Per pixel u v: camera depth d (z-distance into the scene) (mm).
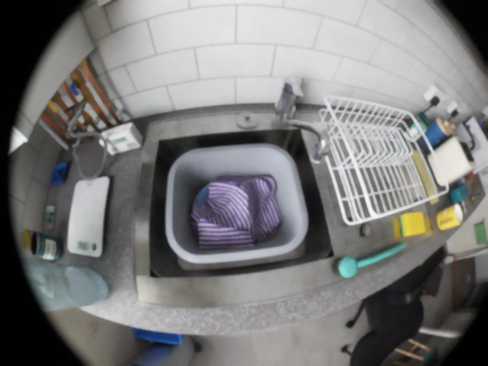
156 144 420
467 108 474
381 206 412
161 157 443
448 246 1268
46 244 184
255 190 551
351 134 509
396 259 352
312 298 307
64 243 258
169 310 264
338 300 306
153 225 355
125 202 347
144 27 214
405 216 380
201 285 298
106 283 254
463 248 1009
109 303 234
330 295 311
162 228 404
